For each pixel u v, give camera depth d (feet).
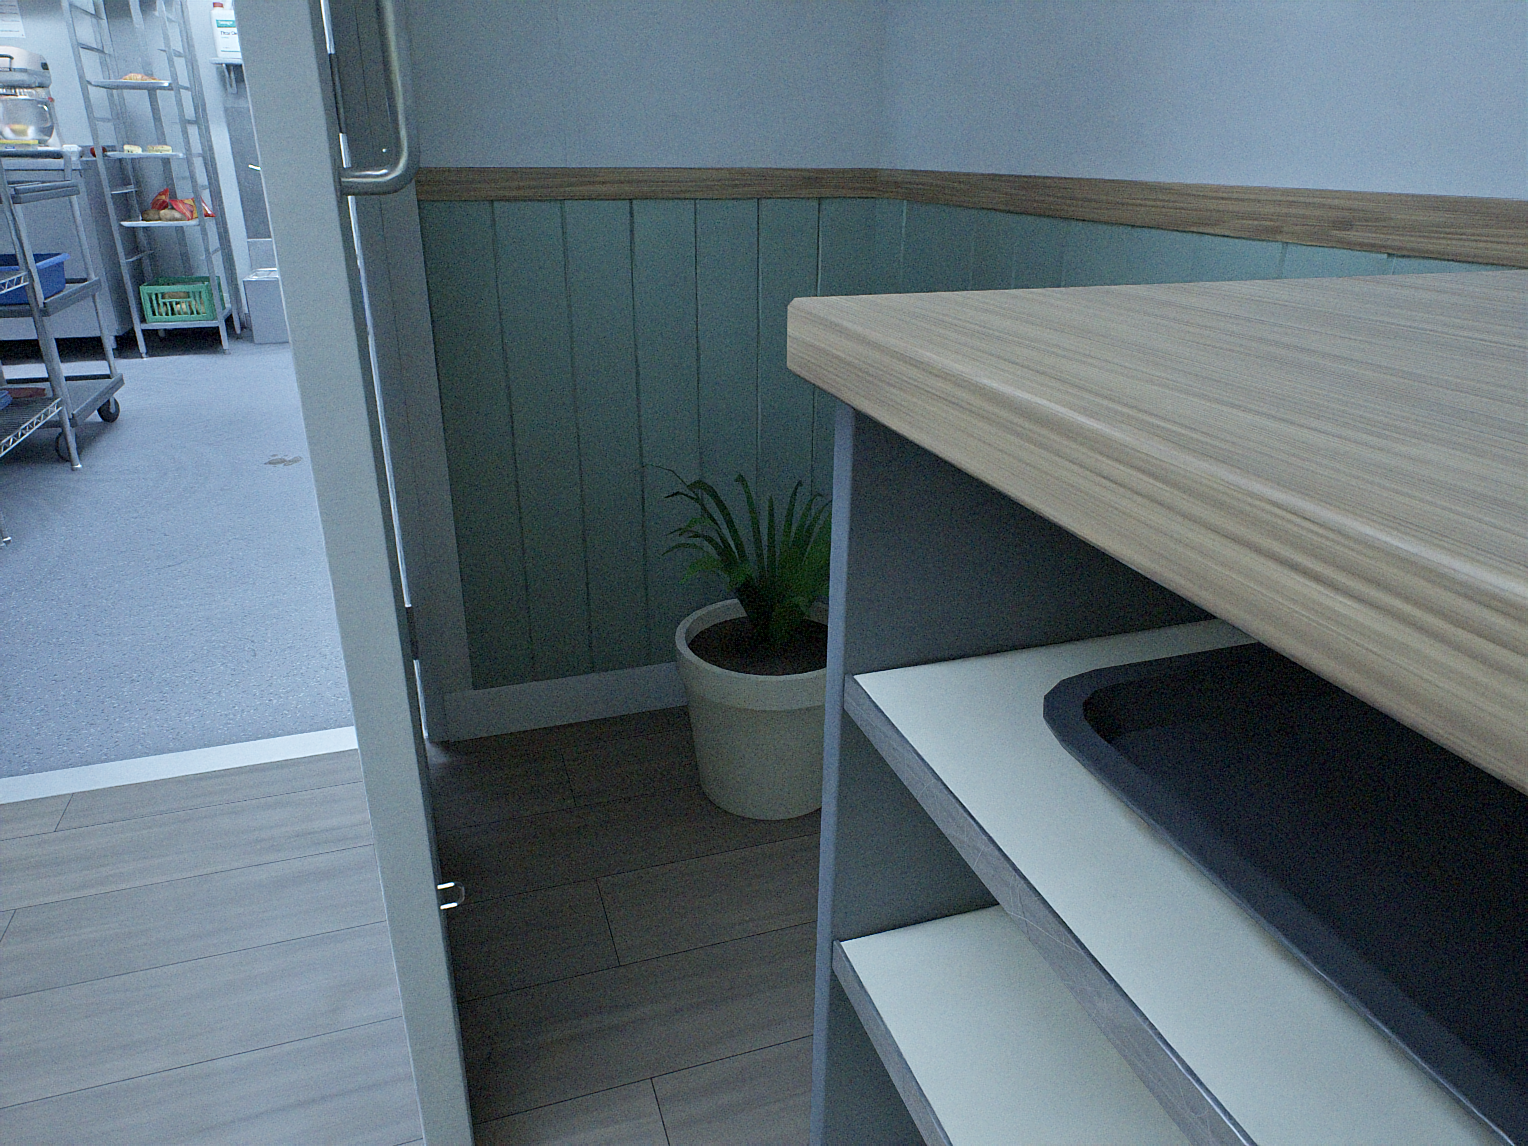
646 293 5.340
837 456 1.392
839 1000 1.725
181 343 17.619
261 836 5.105
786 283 5.557
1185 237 3.382
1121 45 3.591
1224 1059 0.858
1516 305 1.310
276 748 5.836
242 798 5.400
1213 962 0.960
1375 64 2.679
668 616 6.077
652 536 5.856
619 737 5.983
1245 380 0.866
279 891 4.731
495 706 5.932
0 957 4.336
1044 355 0.964
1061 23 3.893
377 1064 3.845
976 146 4.561
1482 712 0.485
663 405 5.591
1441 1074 0.768
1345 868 1.072
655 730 6.058
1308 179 2.917
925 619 1.490
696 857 4.978
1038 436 0.811
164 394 14.044
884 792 1.587
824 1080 1.791
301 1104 3.683
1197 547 0.655
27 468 10.821
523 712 6.003
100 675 6.634
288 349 17.176
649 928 4.524
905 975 1.601
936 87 4.834
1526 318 1.208
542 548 5.674
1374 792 1.200
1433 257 2.566
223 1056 3.874
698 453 5.760
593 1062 3.861
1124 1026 0.917
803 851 5.026
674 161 5.157
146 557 8.525
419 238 4.919
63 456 10.947
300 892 4.725
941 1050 1.468
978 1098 1.394
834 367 1.195
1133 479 0.707
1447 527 0.530
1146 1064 0.892
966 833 1.169
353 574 2.526
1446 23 2.489
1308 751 1.281
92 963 4.308
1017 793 1.210
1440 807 1.174
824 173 5.397
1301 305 1.296
